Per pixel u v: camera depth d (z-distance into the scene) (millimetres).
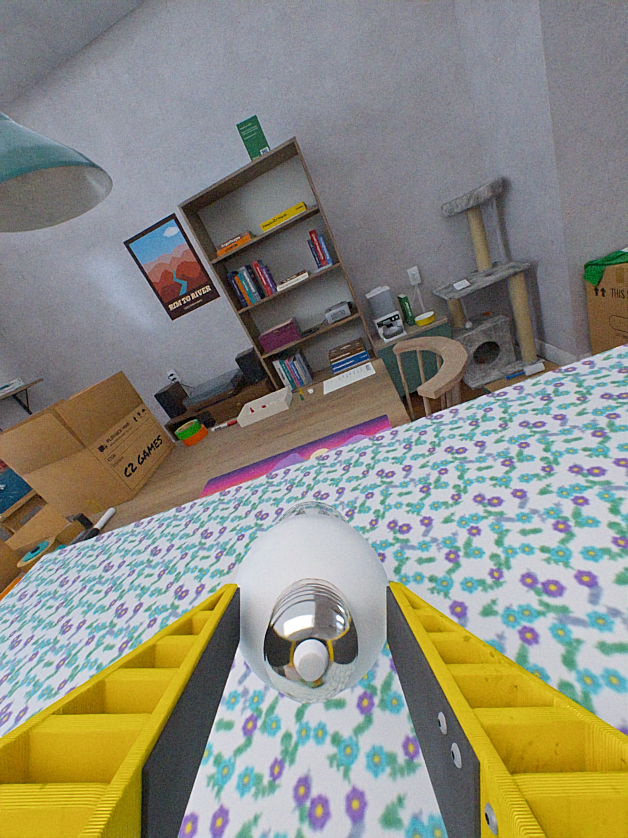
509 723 55
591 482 300
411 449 454
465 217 2213
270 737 237
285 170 2098
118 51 1895
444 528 324
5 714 357
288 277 2197
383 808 185
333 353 2450
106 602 450
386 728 214
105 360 2738
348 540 119
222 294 2477
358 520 382
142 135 2064
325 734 225
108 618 420
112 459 1142
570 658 206
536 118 1509
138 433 1298
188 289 2467
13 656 435
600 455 320
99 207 2245
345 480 458
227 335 2616
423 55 1867
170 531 539
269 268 2358
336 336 2563
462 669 68
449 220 2223
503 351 2250
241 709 261
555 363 2114
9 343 2685
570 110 1414
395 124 2006
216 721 261
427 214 2211
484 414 452
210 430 1460
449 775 58
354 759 208
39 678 382
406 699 85
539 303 2060
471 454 397
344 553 114
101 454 1108
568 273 1698
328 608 89
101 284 2469
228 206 2195
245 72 1920
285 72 1915
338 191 2167
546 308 2006
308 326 2535
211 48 1878
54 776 53
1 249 2380
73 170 969
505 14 1457
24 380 2690
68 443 1055
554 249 1729
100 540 617
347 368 2434
